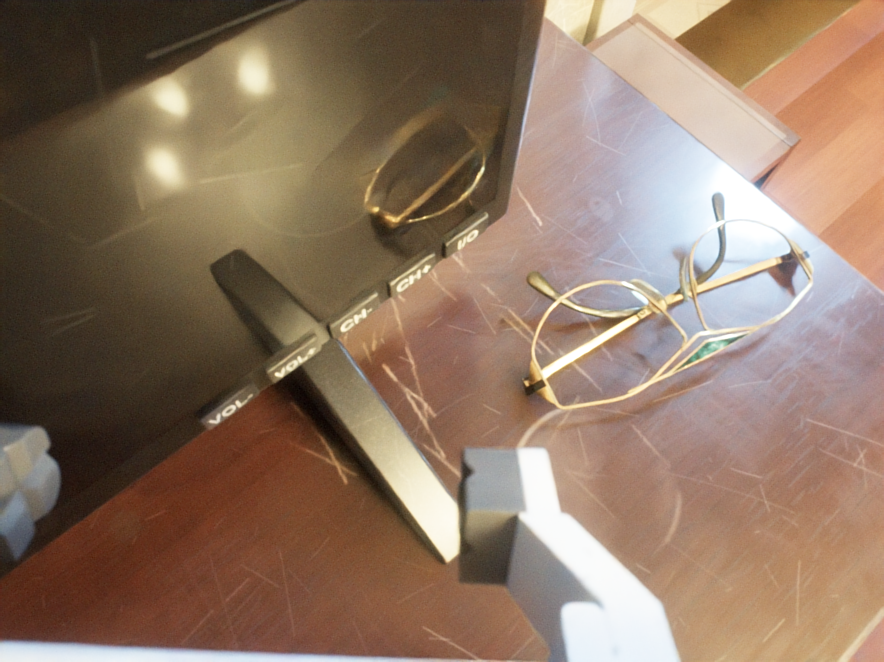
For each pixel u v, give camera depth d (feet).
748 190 1.084
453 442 0.900
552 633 0.334
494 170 0.740
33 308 0.429
